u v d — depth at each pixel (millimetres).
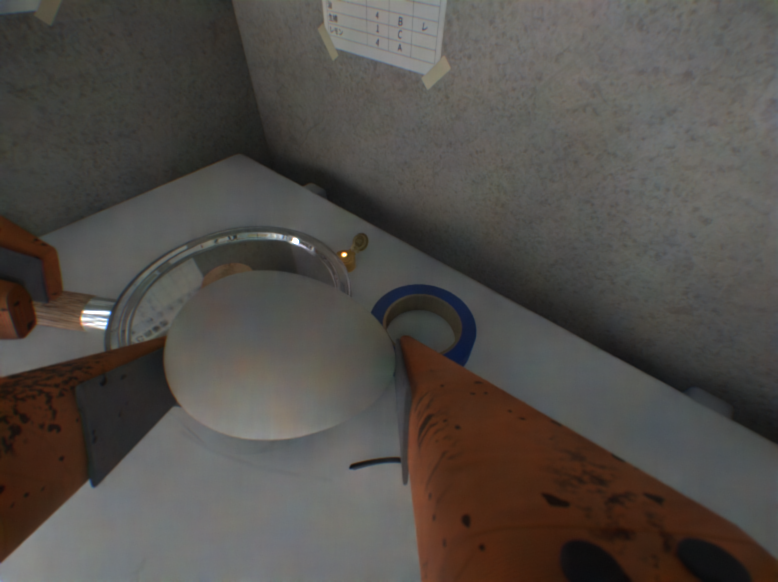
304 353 75
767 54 245
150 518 269
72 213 515
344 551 259
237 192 557
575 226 404
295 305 79
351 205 650
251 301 77
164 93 531
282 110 617
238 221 509
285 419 77
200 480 287
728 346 374
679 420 334
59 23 415
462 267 560
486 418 51
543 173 392
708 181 306
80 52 440
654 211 345
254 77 613
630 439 321
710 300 359
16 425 53
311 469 295
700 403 348
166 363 78
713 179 303
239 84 610
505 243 480
